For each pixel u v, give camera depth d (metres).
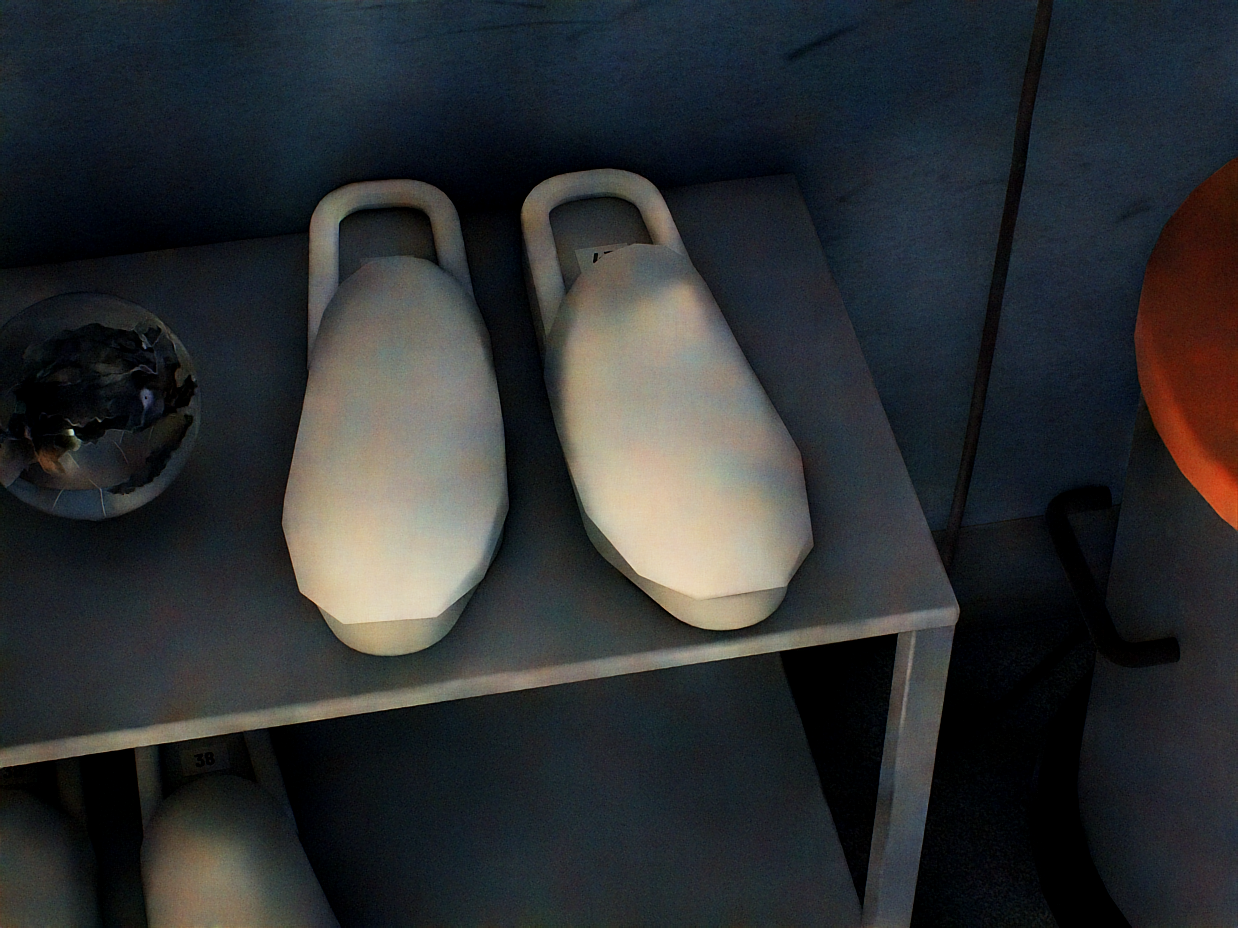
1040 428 1.647
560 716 1.626
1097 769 1.497
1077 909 1.523
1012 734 1.713
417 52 1.359
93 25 1.309
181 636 1.229
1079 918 1.519
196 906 1.436
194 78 1.343
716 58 1.401
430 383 1.225
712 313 1.263
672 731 1.620
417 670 1.219
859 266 1.523
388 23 1.344
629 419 1.226
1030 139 1.484
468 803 1.581
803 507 1.227
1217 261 1.321
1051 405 1.635
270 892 1.437
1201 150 1.515
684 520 1.205
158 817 1.471
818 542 1.276
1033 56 1.271
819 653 1.753
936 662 1.275
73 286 1.384
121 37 1.317
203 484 1.293
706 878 1.549
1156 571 1.347
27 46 1.310
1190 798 1.393
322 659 1.222
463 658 1.224
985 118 1.466
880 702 1.728
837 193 1.482
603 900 1.537
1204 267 1.320
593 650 1.229
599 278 1.262
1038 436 1.652
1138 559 1.371
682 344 1.238
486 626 1.237
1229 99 1.493
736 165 1.453
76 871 1.465
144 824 1.520
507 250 1.409
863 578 1.262
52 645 1.224
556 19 1.363
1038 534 1.716
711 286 1.394
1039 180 1.506
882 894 1.399
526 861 1.554
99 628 1.232
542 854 1.558
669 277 1.258
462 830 1.568
